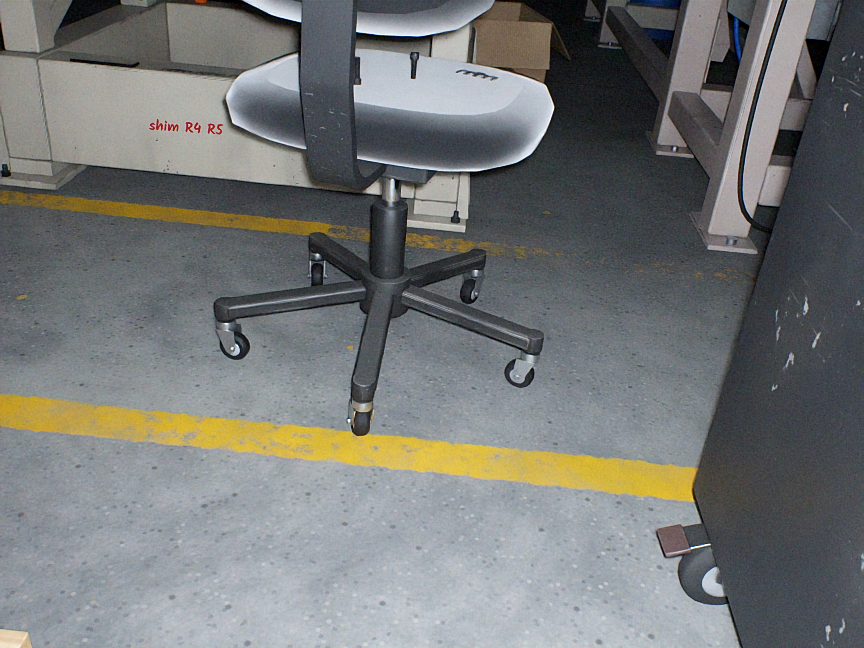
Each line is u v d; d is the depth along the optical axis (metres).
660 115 2.654
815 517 0.672
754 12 1.853
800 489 0.704
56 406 1.243
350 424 1.230
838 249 0.681
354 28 0.937
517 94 1.215
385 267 1.362
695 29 2.486
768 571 0.752
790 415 0.740
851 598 0.603
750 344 0.854
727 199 1.983
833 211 0.697
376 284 1.366
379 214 1.322
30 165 1.941
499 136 1.079
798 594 0.688
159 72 1.817
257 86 1.144
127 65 1.818
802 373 0.724
